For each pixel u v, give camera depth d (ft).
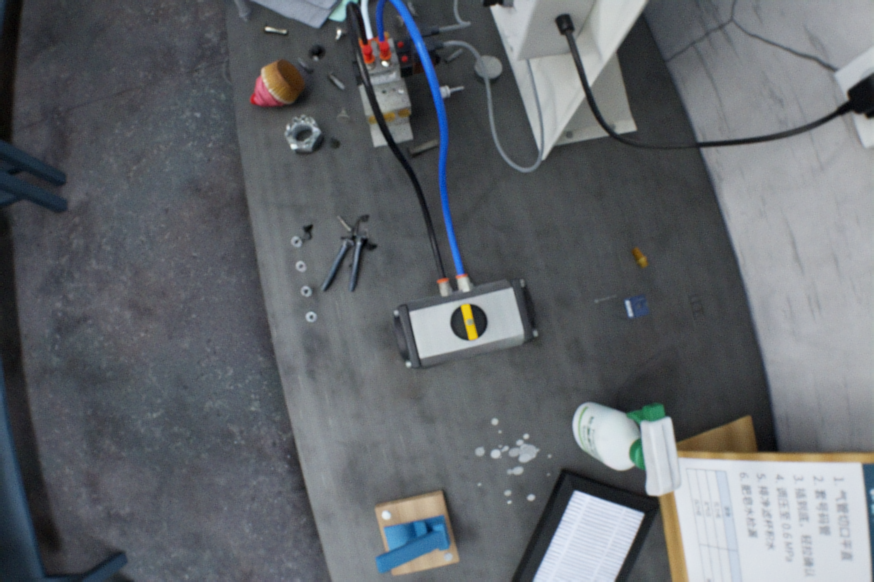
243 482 4.549
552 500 2.024
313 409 2.142
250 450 4.602
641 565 2.018
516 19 1.526
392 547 1.975
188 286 4.860
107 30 5.373
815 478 1.428
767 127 1.854
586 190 2.305
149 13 5.402
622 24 1.281
